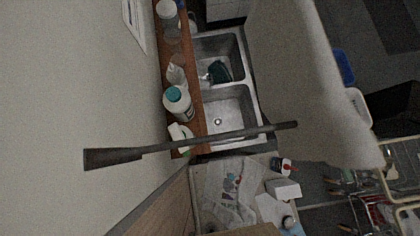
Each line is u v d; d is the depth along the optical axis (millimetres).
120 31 336
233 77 1458
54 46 165
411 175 1829
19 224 111
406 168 1845
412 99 1461
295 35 180
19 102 124
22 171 118
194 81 661
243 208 950
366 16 2267
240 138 1346
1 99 113
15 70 125
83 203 168
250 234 482
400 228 1135
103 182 205
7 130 114
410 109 1442
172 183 556
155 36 694
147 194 333
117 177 237
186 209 731
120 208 231
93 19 244
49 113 147
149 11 658
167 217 438
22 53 133
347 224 1735
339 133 144
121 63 315
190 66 675
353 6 2304
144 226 296
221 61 1494
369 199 1542
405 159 1866
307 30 168
